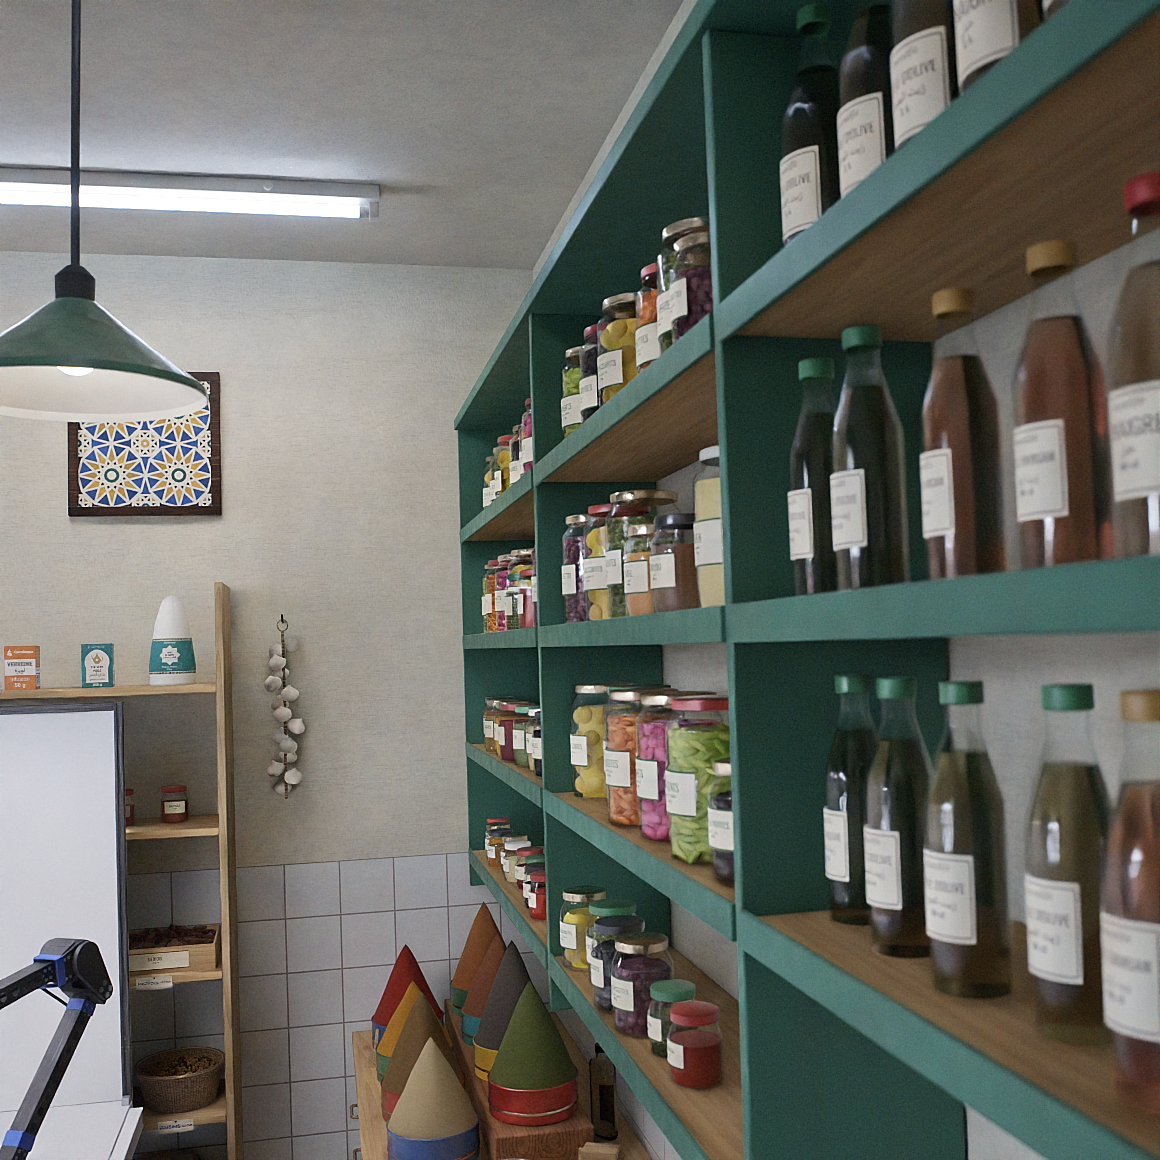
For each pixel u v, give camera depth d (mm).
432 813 3257
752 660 1140
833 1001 913
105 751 2722
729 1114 1372
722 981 1896
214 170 2621
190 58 2118
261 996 3126
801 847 1141
